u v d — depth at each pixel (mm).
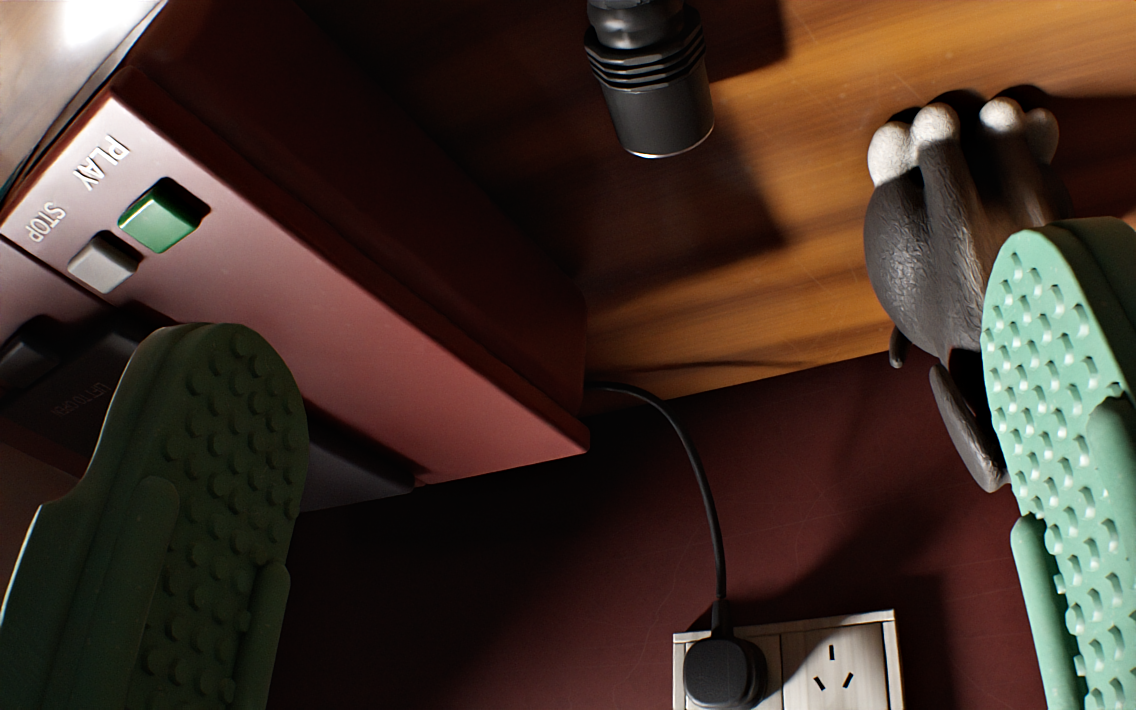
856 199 273
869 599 326
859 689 298
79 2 196
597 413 436
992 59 210
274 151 176
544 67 227
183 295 199
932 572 317
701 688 309
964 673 287
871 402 378
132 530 59
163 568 63
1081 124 228
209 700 66
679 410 436
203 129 155
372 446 286
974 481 329
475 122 248
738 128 246
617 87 197
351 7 207
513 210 287
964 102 227
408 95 238
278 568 80
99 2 197
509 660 403
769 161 259
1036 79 214
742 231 293
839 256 303
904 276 237
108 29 207
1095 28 193
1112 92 213
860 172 260
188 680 63
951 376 211
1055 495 61
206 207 166
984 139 226
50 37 206
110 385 230
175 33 153
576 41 218
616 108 208
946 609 305
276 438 87
